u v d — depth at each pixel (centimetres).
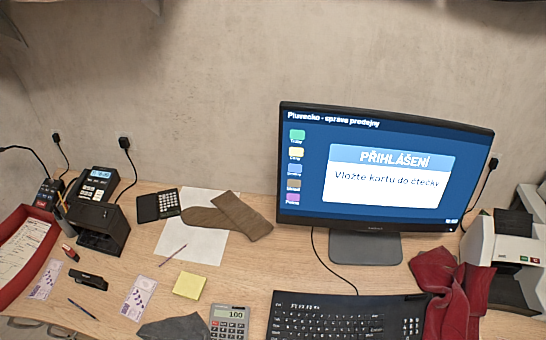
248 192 106.2
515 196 92.0
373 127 63.2
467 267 71.3
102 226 75.9
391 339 62.6
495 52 60.2
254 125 88.0
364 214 77.1
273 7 65.3
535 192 82.0
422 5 58.1
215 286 78.0
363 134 64.4
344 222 79.5
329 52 71.1
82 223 76.2
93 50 75.4
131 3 65.6
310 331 66.0
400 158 66.5
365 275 80.6
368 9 62.2
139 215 95.2
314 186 73.8
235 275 81.0
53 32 70.8
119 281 75.8
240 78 78.8
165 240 88.9
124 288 74.2
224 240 90.0
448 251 82.9
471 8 54.6
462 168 65.5
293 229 93.7
